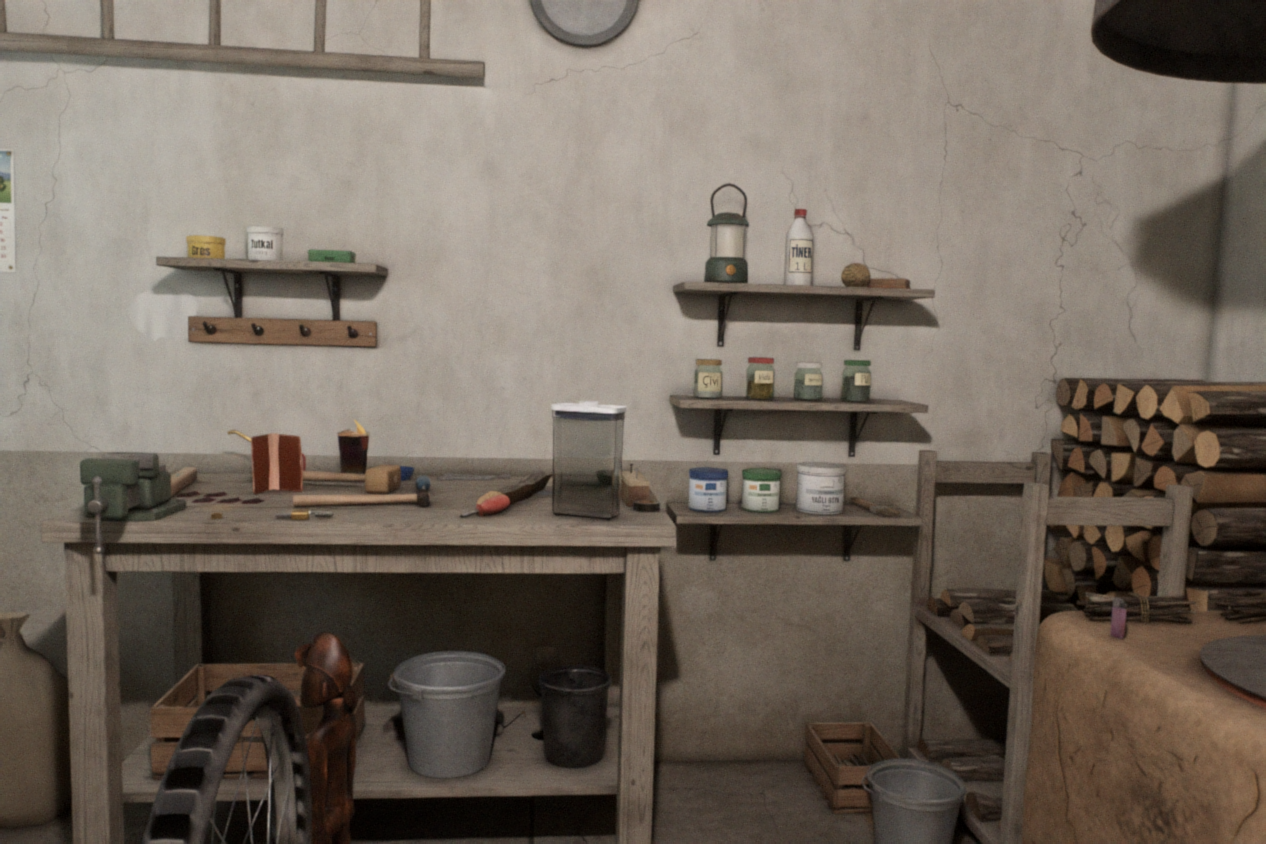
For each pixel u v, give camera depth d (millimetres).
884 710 2950
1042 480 2817
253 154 2623
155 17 2567
